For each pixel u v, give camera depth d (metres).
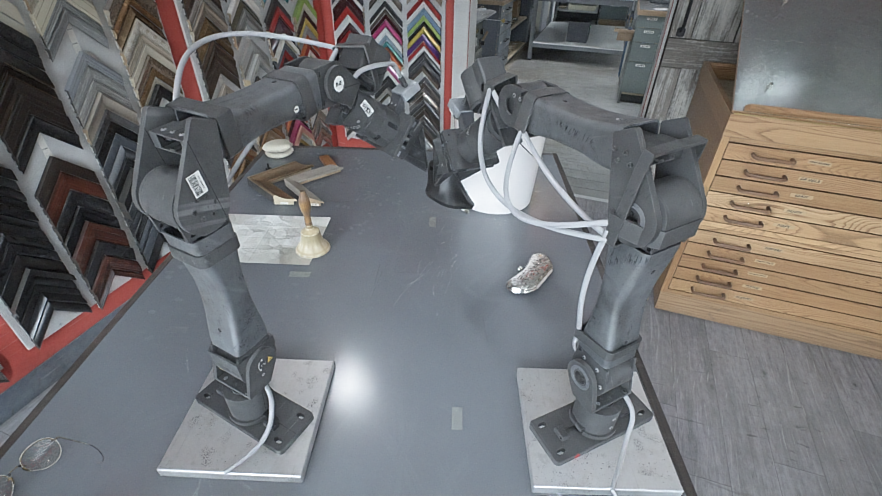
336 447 0.680
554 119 0.549
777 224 1.745
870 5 1.617
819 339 1.985
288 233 1.145
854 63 1.551
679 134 0.472
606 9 8.433
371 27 2.826
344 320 0.898
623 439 0.676
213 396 0.716
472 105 0.713
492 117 0.689
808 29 1.630
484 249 1.101
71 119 1.635
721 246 1.872
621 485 0.620
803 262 1.792
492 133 0.692
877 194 1.571
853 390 1.806
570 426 0.684
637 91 4.612
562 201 1.299
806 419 1.696
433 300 0.949
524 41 6.667
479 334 0.872
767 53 1.627
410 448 0.680
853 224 1.650
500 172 1.147
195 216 0.472
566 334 0.875
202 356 0.818
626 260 0.507
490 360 0.820
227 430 0.679
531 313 0.921
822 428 1.666
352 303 0.938
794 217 1.709
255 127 0.515
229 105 0.495
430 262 1.056
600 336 0.582
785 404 1.750
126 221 1.913
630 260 0.501
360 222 1.193
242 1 2.250
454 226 1.183
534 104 0.575
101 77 1.687
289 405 0.705
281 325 0.884
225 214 0.505
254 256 1.065
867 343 1.918
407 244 1.114
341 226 1.176
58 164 1.607
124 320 0.889
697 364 1.909
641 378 0.791
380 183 1.373
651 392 0.767
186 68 2.058
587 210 2.938
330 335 0.865
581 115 0.520
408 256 1.074
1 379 1.576
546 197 1.316
